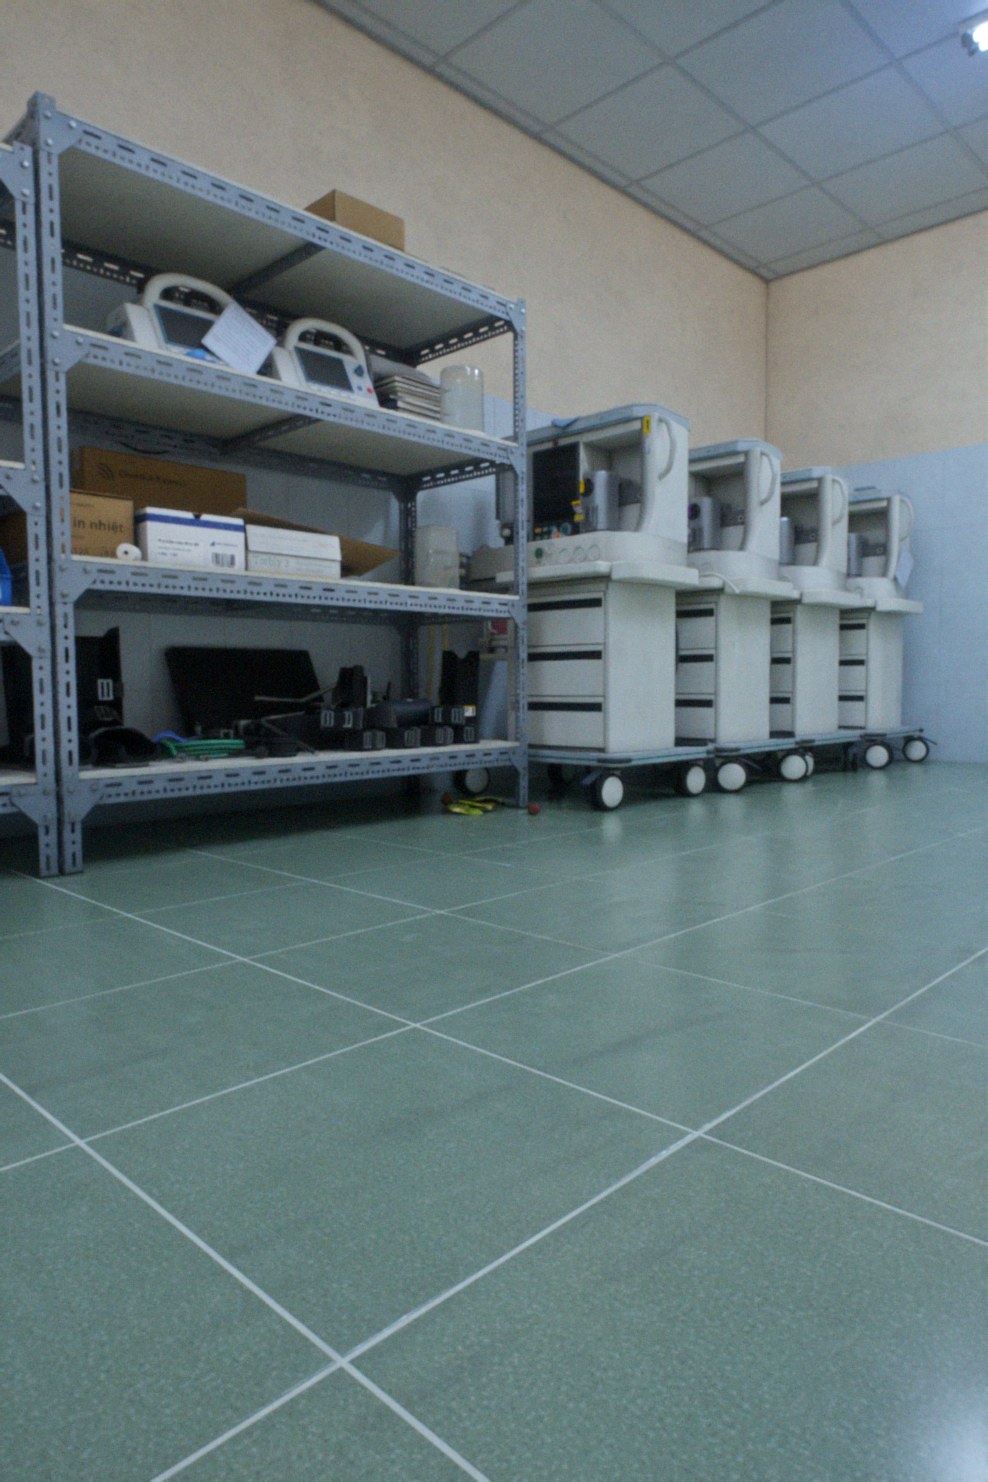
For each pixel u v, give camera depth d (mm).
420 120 3515
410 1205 741
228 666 2941
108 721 2432
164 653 2874
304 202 3168
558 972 1338
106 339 2064
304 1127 873
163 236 2523
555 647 3167
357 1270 659
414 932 1558
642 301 4552
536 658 3277
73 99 2619
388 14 3231
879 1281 644
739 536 3722
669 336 4726
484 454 2911
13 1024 1144
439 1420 525
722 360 5091
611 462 3421
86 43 2639
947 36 3355
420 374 3090
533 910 1705
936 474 4805
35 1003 1219
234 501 2871
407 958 1410
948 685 4815
